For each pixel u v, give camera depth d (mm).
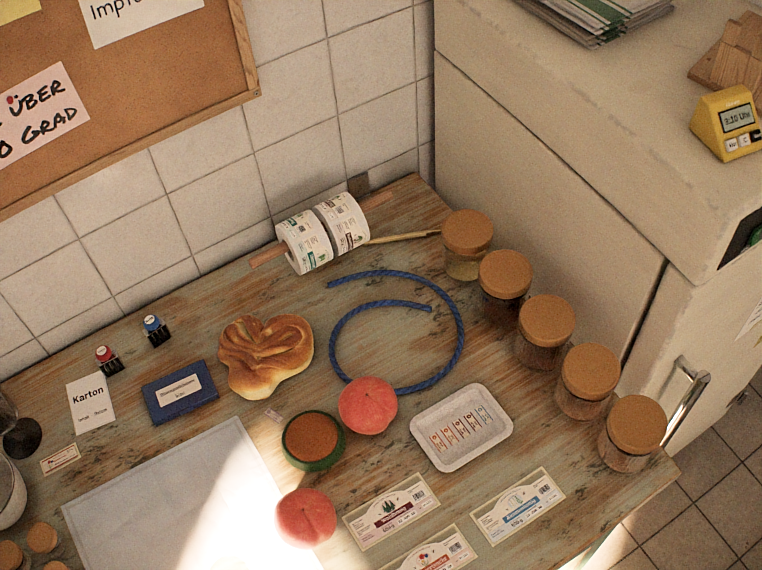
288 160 1139
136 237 1073
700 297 852
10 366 1102
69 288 1065
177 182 1043
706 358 1137
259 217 1196
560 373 1066
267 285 1190
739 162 755
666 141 777
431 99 1216
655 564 1685
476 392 1047
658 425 902
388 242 1228
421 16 1066
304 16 953
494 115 1038
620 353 1040
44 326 1088
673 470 964
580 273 1038
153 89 892
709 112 739
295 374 1090
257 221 1200
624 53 875
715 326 1013
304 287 1183
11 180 859
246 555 930
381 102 1158
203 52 894
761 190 729
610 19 865
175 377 1080
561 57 873
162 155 992
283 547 935
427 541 931
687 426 1555
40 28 739
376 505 962
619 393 1101
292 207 1224
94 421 1056
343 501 971
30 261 983
